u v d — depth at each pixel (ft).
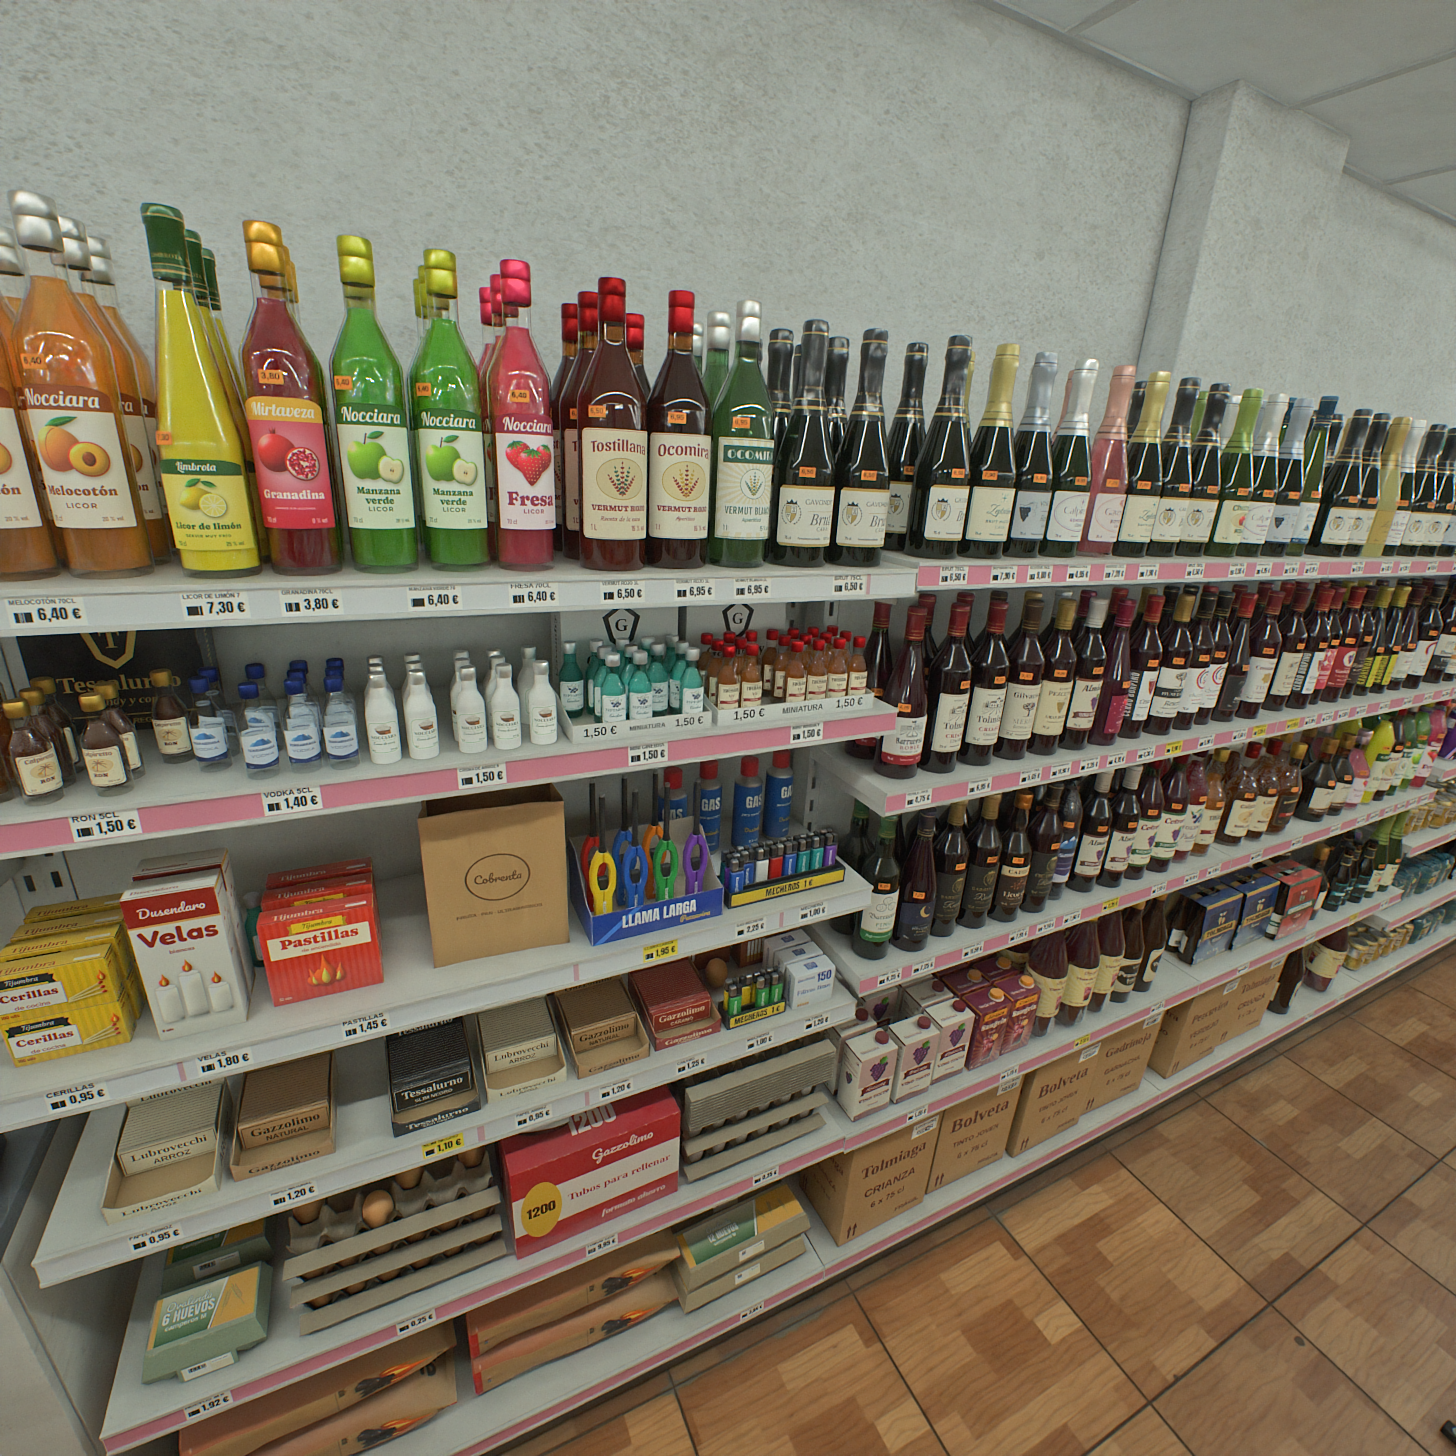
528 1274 3.807
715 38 3.474
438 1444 4.060
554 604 2.752
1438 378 7.336
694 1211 4.240
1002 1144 5.939
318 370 2.340
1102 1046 6.177
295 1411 3.638
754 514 3.081
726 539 3.109
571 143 3.364
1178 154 4.926
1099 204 4.777
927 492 3.522
